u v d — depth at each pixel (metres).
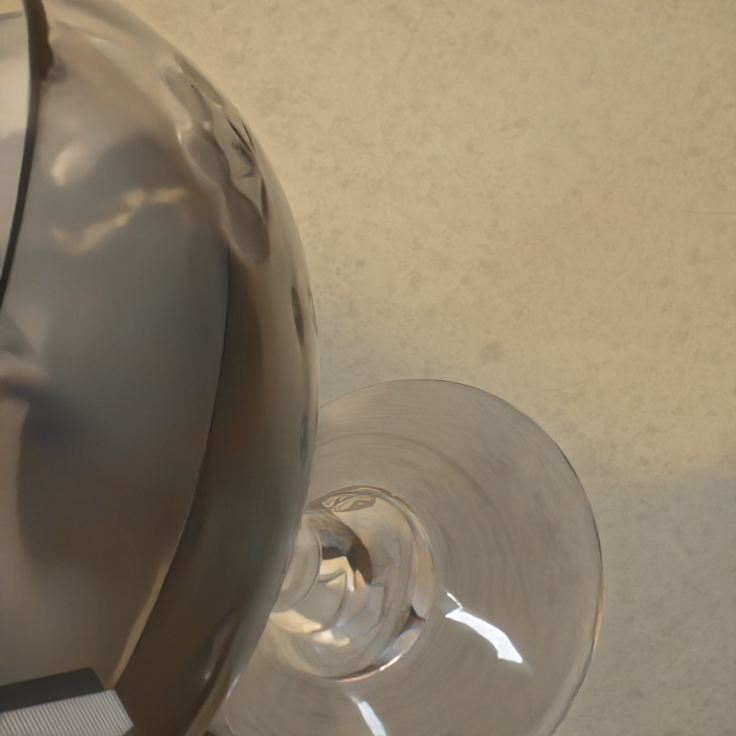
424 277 0.251
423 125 0.234
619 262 0.246
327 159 0.239
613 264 0.246
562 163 0.236
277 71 0.230
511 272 0.249
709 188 0.236
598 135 0.232
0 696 0.058
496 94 0.230
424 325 0.257
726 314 0.250
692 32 0.220
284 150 0.239
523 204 0.241
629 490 0.275
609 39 0.222
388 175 0.240
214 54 0.229
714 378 0.258
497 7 0.221
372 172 0.240
